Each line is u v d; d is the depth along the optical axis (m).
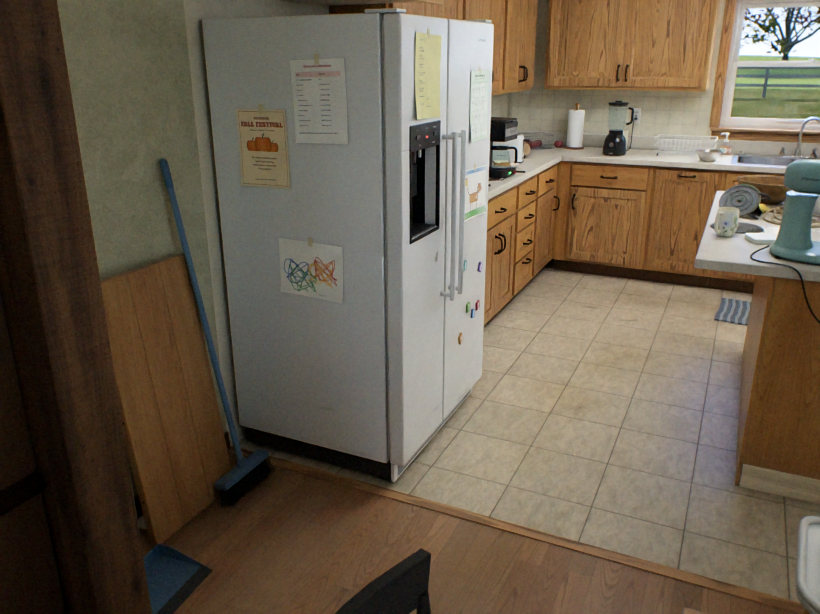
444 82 2.571
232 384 3.026
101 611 1.680
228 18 2.464
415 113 2.386
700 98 5.249
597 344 4.145
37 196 1.375
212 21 2.495
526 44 5.064
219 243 2.822
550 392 3.558
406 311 2.546
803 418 2.591
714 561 2.366
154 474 2.421
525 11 4.934
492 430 3.199
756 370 2.613
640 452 3.017
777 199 3.417
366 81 2.307
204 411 2.635
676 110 5.344
